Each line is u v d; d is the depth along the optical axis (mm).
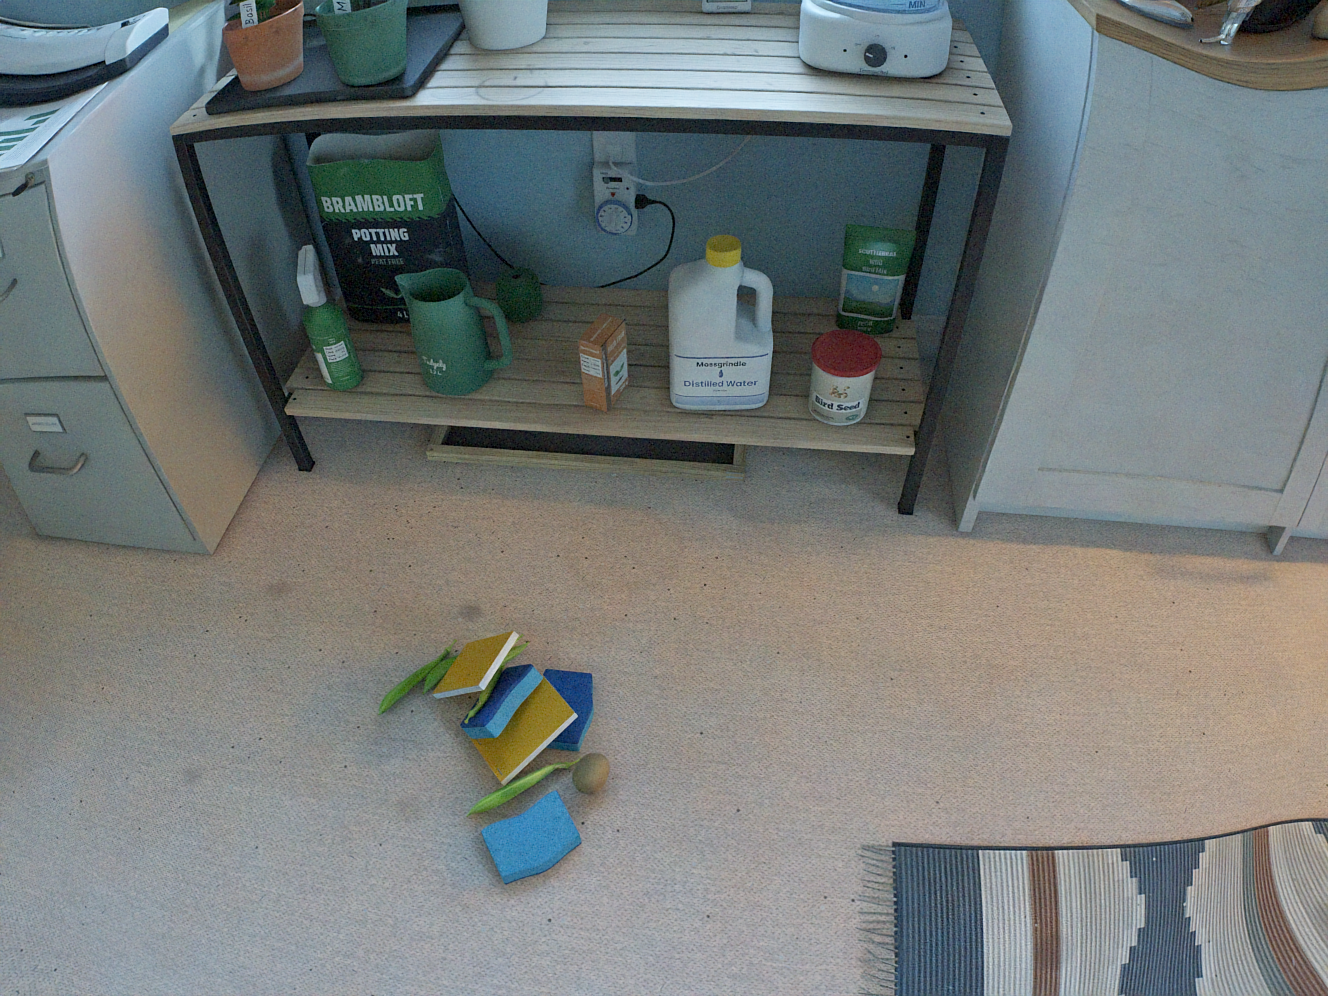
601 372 1282
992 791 1067
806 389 1360
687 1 1185
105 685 1203
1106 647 1195
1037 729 1119
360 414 1360
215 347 1320
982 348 1268
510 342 1323
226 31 972
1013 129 1138
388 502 1423
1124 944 909
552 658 1216
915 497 1339
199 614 1285
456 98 986
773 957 950
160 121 1085
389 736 1145
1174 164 859
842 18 940
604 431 1320
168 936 954
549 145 1427
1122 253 958
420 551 1352
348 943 969
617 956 957
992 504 1354
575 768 1073
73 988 875
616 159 1406
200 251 1252
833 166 1392
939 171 1307
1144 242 942
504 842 1020
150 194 1105
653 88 988
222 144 1264
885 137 945
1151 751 1086
